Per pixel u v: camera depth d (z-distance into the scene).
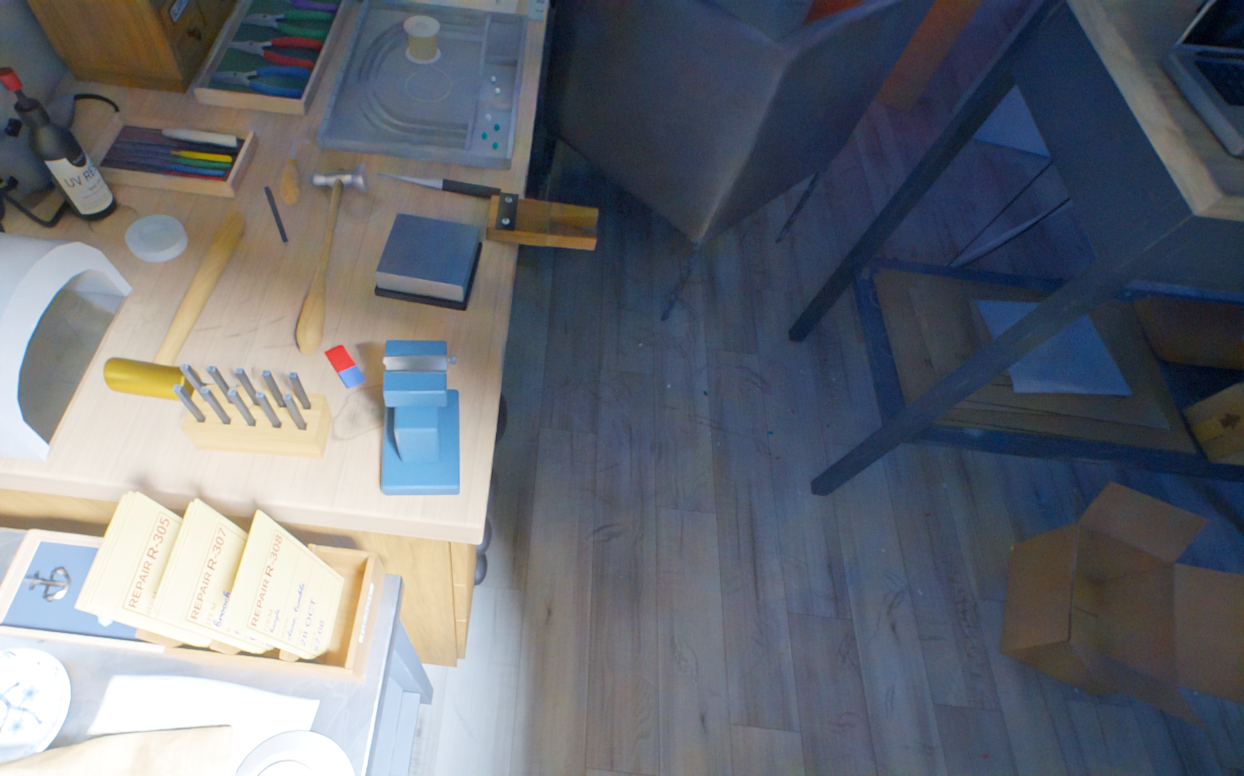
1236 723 1.331
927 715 1.301
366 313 0.535
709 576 1.414
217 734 0.415
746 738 1.259
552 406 1.601
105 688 0.433
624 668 1.309
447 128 0.634
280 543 0.367
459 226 0.549
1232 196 0.682
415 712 0.980
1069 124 0.920
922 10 1.292
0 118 0.591
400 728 0.968
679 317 1.766
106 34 0.602
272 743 0.416
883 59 1.343
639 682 1.298
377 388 0.500
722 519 1.482
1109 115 0.857
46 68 0.639
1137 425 1.262
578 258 1.849
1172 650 1.221
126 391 0.469
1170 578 1.295
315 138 0.636
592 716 1.261
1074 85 0.919
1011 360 0.996
